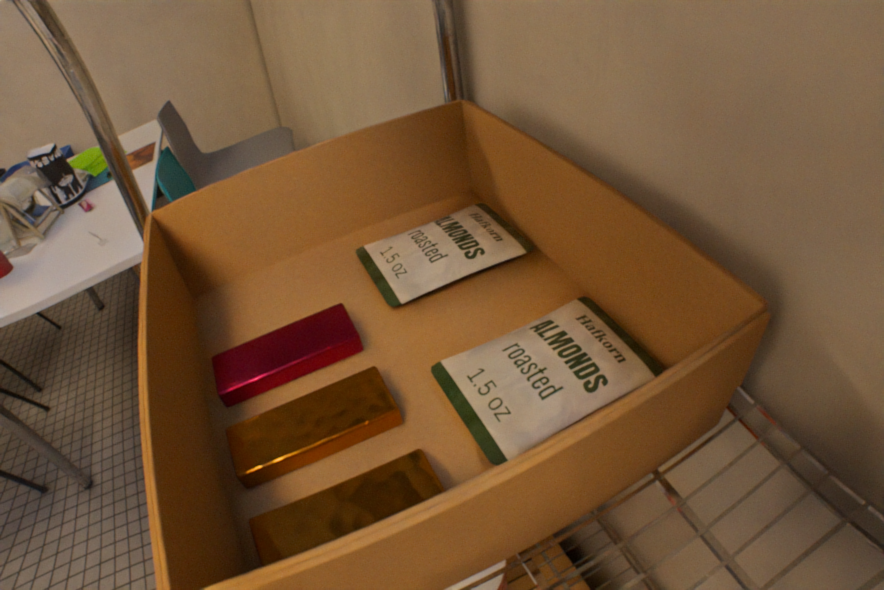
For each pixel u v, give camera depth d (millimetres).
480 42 548
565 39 412
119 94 2468
